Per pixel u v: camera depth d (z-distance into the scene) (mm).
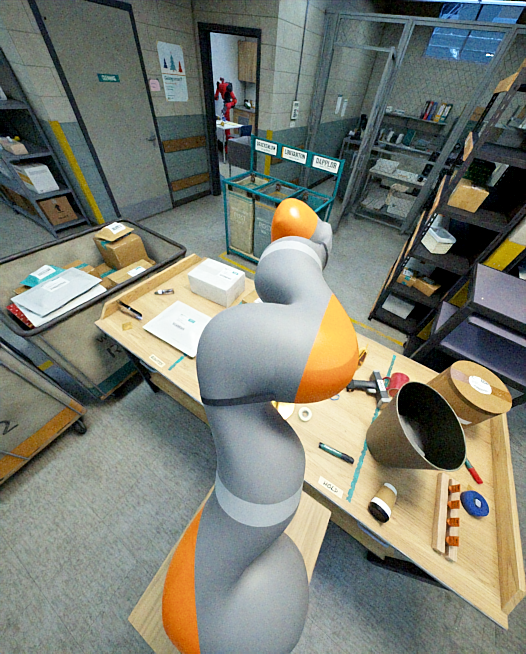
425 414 835
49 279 1292
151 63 2784
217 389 281
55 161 2680
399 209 4204
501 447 922
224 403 280
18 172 2662
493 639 1169
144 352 1087
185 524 1328
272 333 265
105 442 1553
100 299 1222
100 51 2371
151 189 3473
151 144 3187
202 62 3176
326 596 1204
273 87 2930
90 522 1290
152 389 1751
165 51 2847
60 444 1518
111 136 2769
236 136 6138
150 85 2875
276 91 3006
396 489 830
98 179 2863
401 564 1035
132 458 1510
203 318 1216
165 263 1481
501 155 1386
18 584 1120
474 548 745
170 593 334
